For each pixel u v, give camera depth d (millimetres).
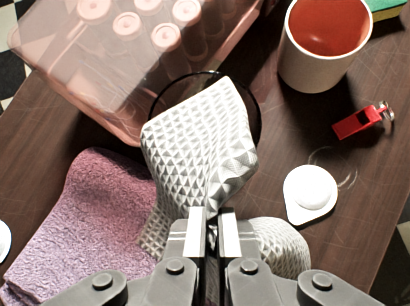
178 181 162
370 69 350
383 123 335
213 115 166
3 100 1260
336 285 76
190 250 93
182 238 107
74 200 314
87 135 366
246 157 114
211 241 115
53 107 379
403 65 348
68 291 75
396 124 333
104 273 79
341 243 311
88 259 305
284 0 382
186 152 163
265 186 332
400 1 339
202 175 139
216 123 157
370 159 327
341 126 326
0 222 347
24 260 312
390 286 966
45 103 382
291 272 212
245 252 99
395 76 346
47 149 367
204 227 106
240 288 75
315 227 317
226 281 85
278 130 345
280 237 194
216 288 244
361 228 312
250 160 113
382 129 333
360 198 319
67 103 379
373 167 325
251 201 329
